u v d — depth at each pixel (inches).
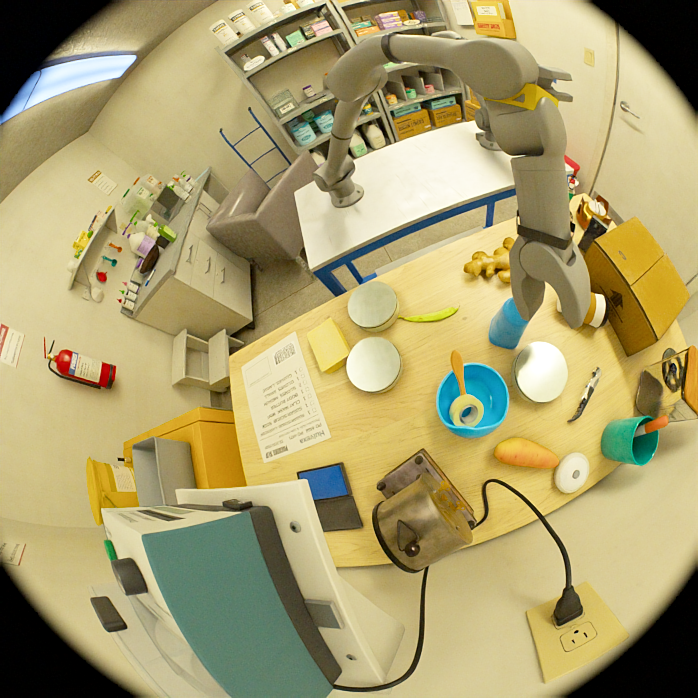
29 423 12.88
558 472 10.02
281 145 74.71
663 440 5.40
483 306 16.39
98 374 30.94
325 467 17.14
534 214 6.90
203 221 60.63
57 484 14.10
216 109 50.30
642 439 6.36
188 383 58.24
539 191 6.05
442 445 14.64
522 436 12.54
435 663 2.65
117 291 45.08
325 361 18.92
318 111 64.92
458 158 20.78
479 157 19.72
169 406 51.99
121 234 48.15
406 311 18.82
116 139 37.00
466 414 14.02
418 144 24.10
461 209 19.90
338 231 23.45
